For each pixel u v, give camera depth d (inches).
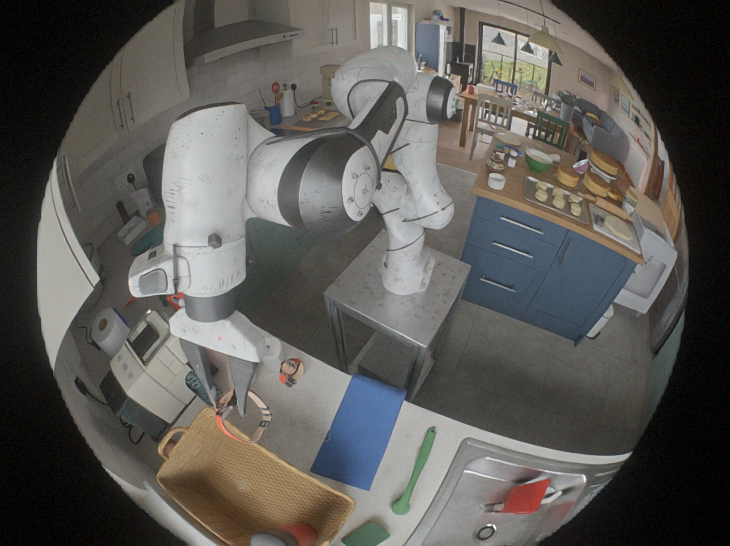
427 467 23.73
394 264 37.91
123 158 46.87
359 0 91.11
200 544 11.08
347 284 41.91
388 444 25.64
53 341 8.57
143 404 20.91
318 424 27.17
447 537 21.89
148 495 13.63
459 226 102.76
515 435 54.37
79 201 38.55
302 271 90.00
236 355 11.94
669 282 54.94
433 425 26.73
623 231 45.21
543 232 53.82
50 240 8.08
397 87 13.39
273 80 78.75
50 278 8.50
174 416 25.29
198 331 11.96
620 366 60.41
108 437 16.89
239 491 21.28
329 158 9.56
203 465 21.85
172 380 24.32
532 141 74.76
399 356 60.04
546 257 57.00
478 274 70.63
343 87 14.84
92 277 12.39
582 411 54.60
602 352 65.08
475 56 230.90
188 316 11.14
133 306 36.90
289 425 27.01
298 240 81.53
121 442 19.59
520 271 63.47
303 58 84.83
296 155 9.87
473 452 24.22
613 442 44.16
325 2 61.83
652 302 61.61
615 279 49.40
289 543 11.80
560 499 20.23
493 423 57.26
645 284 69.22
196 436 20.85
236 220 10.58
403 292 40.25
